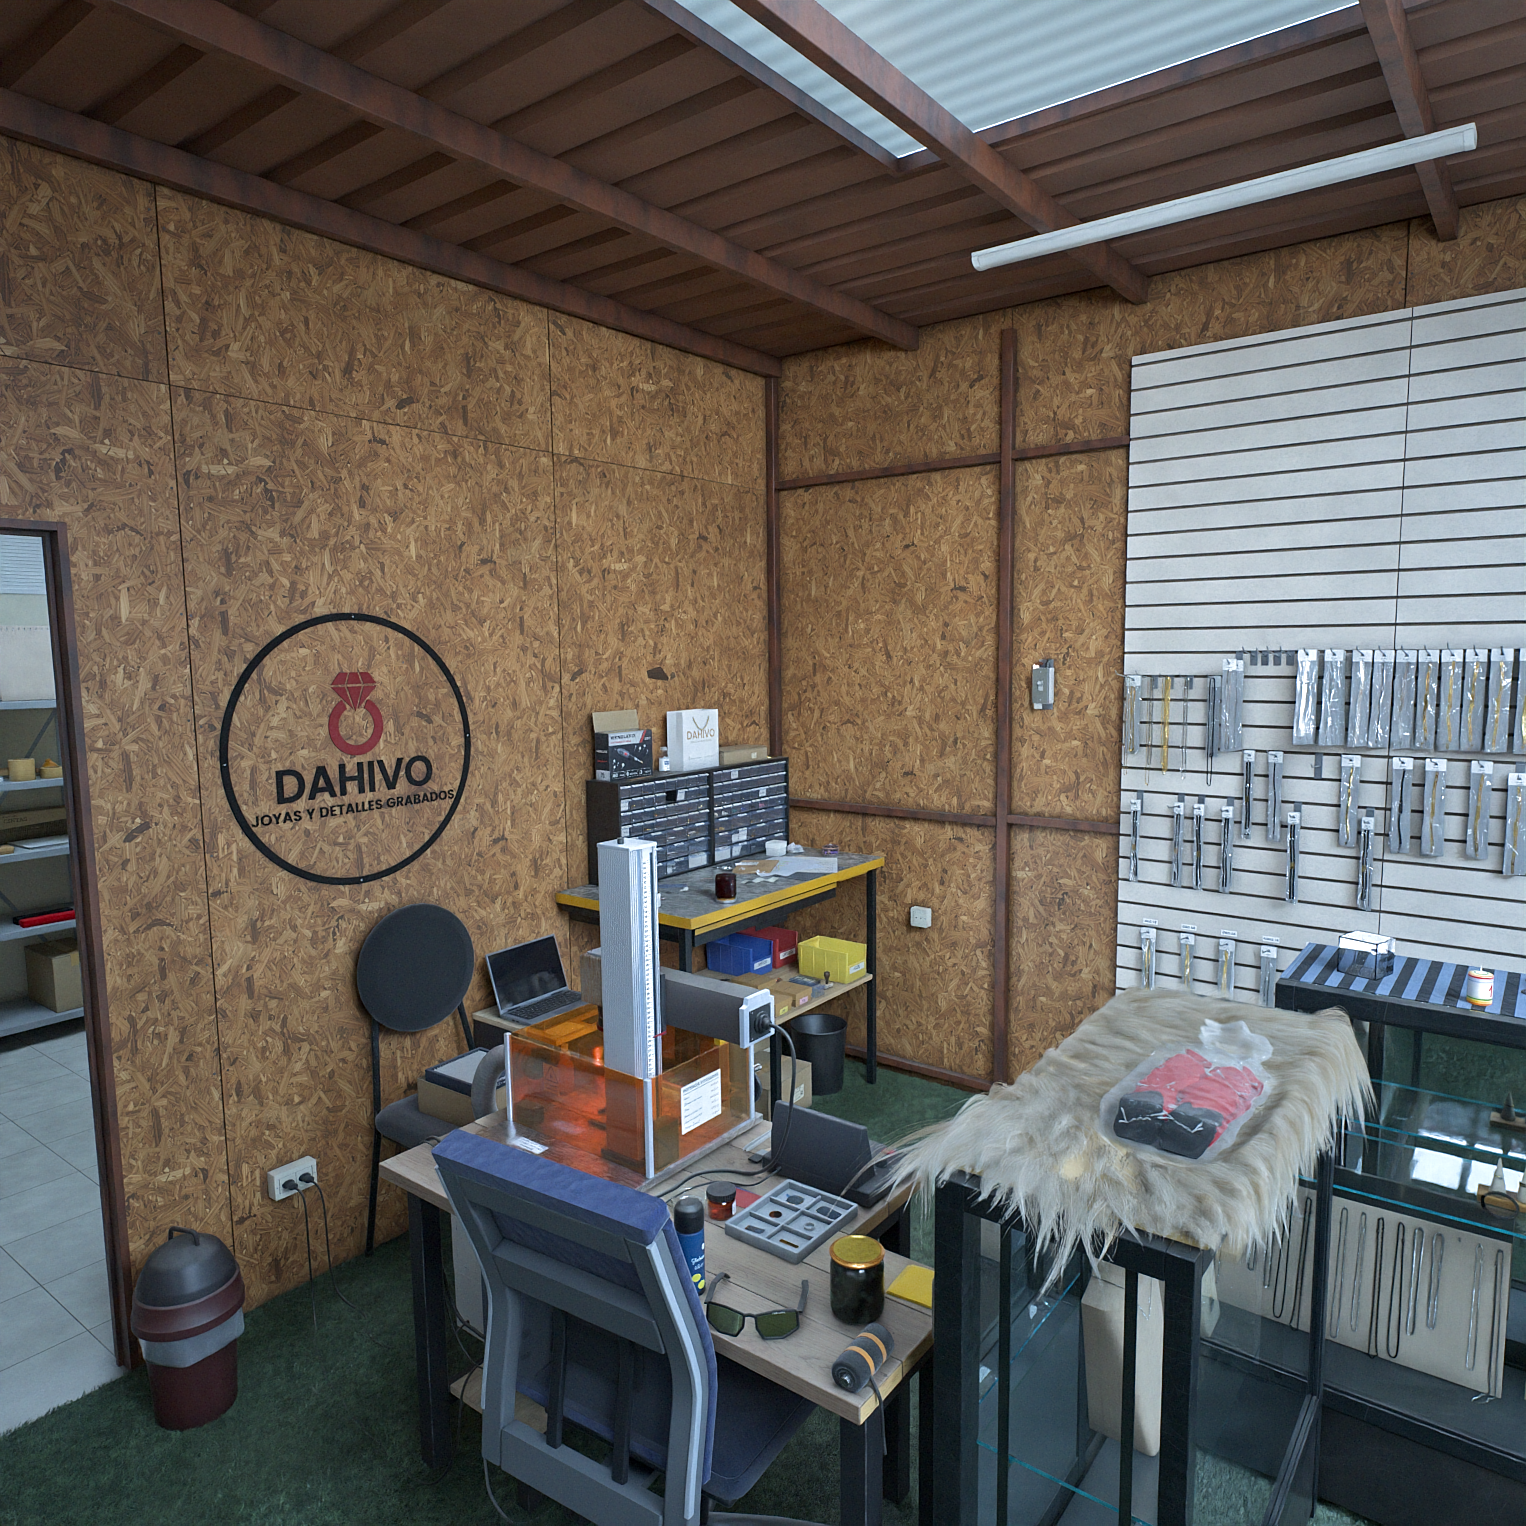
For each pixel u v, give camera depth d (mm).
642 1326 1599
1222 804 3451
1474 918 3056
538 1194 1575
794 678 4506
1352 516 3144
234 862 2756
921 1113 3993
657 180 2707
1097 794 3745
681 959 3310
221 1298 2427
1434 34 2090
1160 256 3295
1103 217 2999
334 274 2880
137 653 2541
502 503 3371
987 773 3998
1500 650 2914
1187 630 3465
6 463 2308
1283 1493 1860
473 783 3345
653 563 3936
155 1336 2360
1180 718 3506
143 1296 2380
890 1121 3937
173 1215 2685
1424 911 3131
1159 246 3197
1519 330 2870
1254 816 3394
